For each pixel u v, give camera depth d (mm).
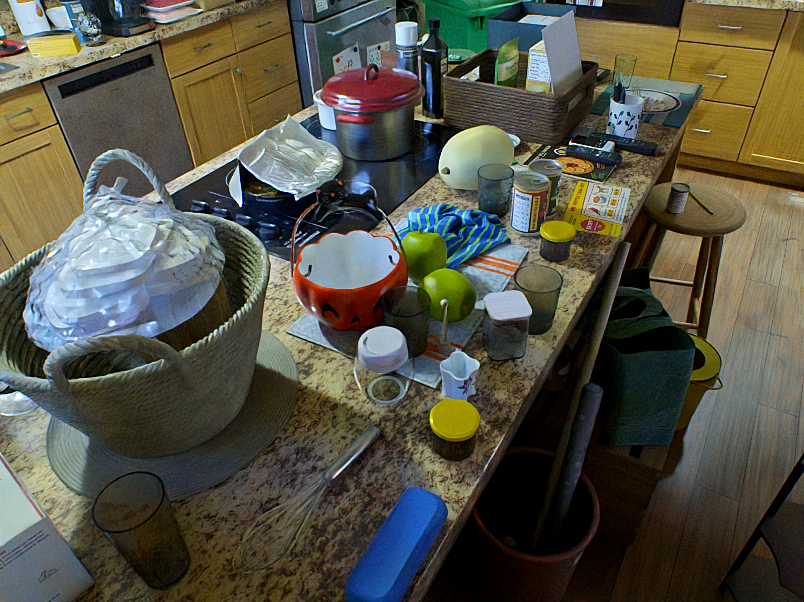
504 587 1389
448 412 803
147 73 2762
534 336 1008
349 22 3672
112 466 825
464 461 815
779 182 3254
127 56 2652
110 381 642
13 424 896
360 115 1464
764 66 2933
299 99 3714
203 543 734
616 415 1435
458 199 1386
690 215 1864
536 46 1601
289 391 924
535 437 1614
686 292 2539
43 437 875
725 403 2054
